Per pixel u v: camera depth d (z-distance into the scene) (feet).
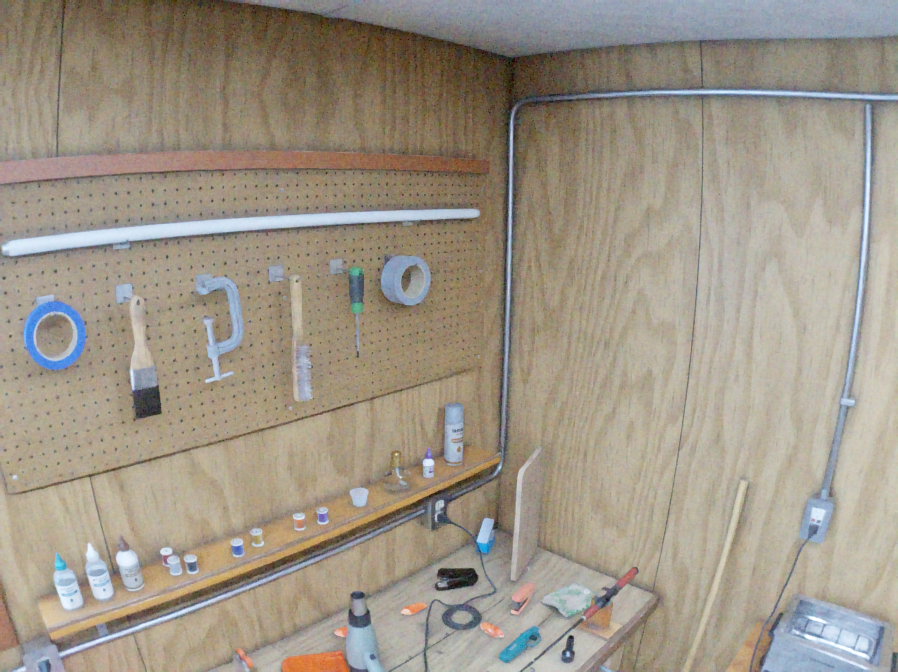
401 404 5.410
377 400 5.198
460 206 5.427
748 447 4.657
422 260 4.815
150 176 3.412
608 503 5.734
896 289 3.619
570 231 5.609
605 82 5.074
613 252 5.329
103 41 3.049
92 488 3.466
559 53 5.339
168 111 3.485
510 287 6.144
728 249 4.570
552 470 6.168
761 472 4.588
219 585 4.276
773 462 4.503
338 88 4.391
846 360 3.977
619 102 5.020
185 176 3.585
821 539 4.086
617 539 5.706
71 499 3.358
